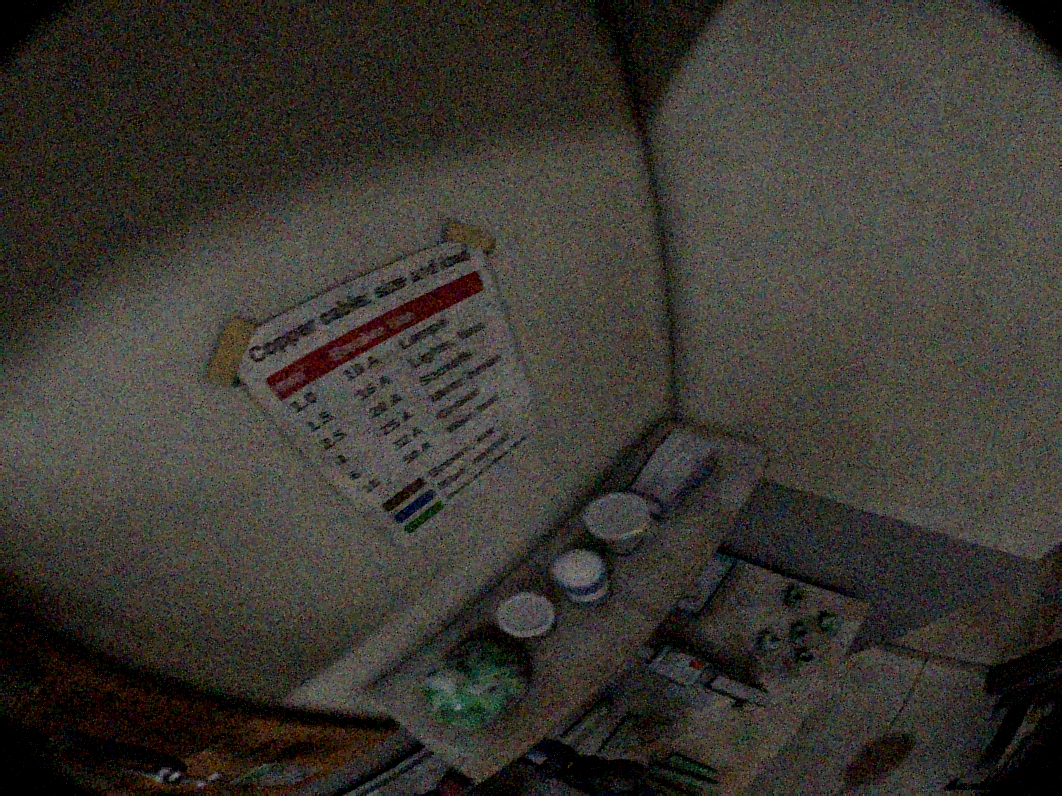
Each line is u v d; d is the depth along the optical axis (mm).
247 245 179
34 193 68
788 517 703
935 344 329
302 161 179
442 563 387
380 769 445
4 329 80
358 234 226
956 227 232
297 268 206
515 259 329
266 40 115
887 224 291
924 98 156
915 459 429
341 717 333
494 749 273
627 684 648
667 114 359
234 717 193
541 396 416
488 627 422
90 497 136
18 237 71
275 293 202
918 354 353
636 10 254
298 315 214
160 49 72
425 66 196
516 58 240
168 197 133
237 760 184
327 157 188
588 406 491
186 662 183
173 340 165
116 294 131
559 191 337
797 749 676
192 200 144
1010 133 106
